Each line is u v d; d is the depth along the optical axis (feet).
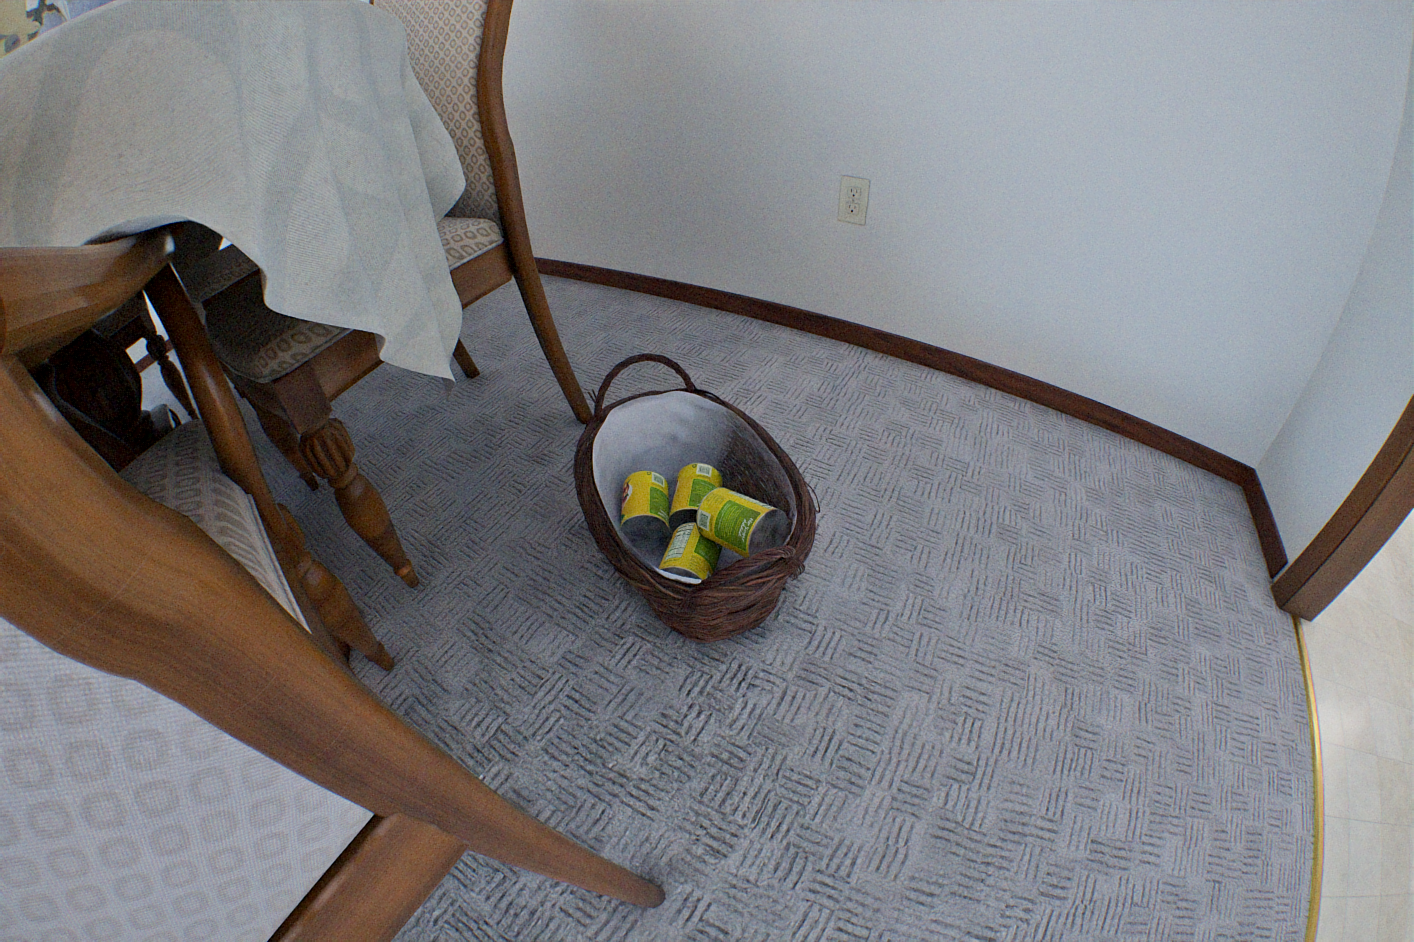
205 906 0.233
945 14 2.346
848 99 3.065
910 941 1.218
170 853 0.211
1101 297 2.936
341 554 2.569
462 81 1.874
